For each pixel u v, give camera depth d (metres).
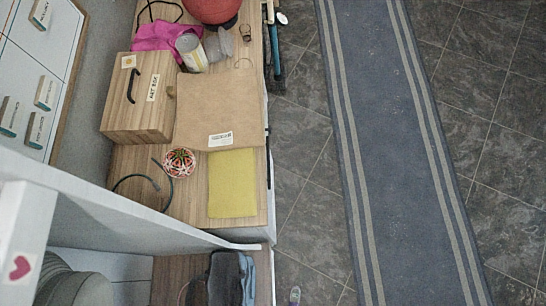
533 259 1.538
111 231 0.543
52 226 0.464
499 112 1.840
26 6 0.655
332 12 2.162
